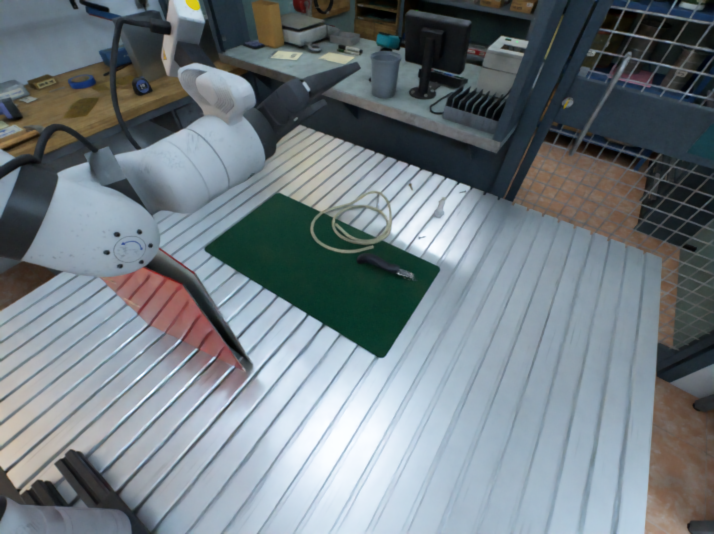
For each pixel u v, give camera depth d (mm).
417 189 1076
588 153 2704
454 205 1025
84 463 538
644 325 755
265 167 1143
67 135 1232
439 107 1188
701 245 1793
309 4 2070
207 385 651
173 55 330
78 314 750
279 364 682
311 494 538
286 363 683
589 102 976
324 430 601
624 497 539
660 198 1914
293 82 329
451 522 516
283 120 344
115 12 1672
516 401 641
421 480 553
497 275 859
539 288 820
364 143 1623
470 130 1081
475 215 996
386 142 1539
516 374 675
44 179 203
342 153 1210
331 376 667
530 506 531
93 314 751
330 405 630
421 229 958
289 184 1081
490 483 561
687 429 1326
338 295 792
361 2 3069
